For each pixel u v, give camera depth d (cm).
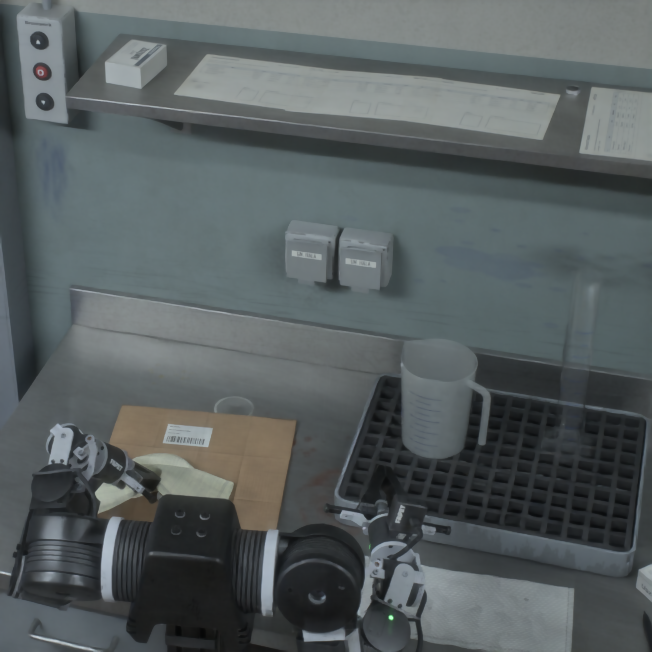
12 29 254.0
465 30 228.4
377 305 259.1
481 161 238.8
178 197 260.8
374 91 225.8
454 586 220.0
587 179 234.6
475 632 212.5
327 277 254.1
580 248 241.1
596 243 239.7
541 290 247.3
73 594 185.0
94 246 272.1
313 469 243.7
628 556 218.4
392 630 192.5
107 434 253.2
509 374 255.7
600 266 241.6
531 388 255.8
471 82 227.4
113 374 267.3
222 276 266.5
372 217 250.4
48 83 250.0
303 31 237.0
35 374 292.3
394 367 262.6
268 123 219.7
